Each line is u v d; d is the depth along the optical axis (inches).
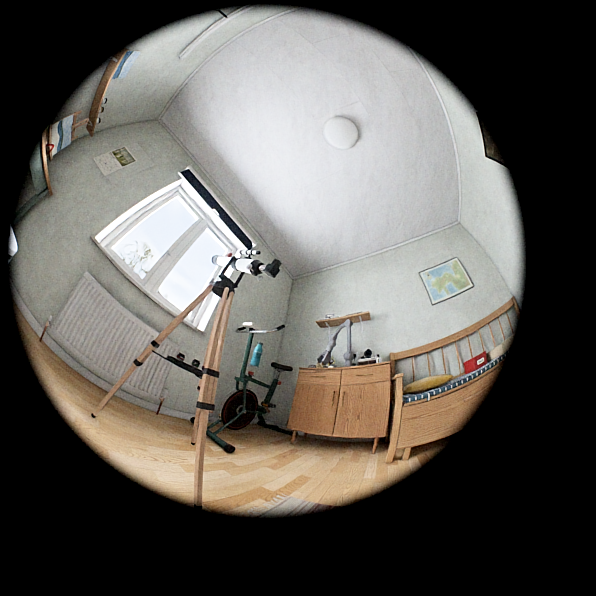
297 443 25.93
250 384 52.96
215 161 65.75
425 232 58.96
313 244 89.35
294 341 74.87
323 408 30.82
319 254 93.41
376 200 60.10
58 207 12.92
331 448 20.06
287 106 41.34
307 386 39.93
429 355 27.89
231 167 67.10
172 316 40.40
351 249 84.44
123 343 23.22
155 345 18.84
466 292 26.51
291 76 29.98
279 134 51.60
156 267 46.45
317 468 10.39
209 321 50.73
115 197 31.17
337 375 37.32
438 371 20.79
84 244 21.63
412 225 60.28
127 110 23.95
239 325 61.15
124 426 7.70
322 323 67.15
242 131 52.94
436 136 23.38
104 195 27.58
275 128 49.86
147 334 29.75
